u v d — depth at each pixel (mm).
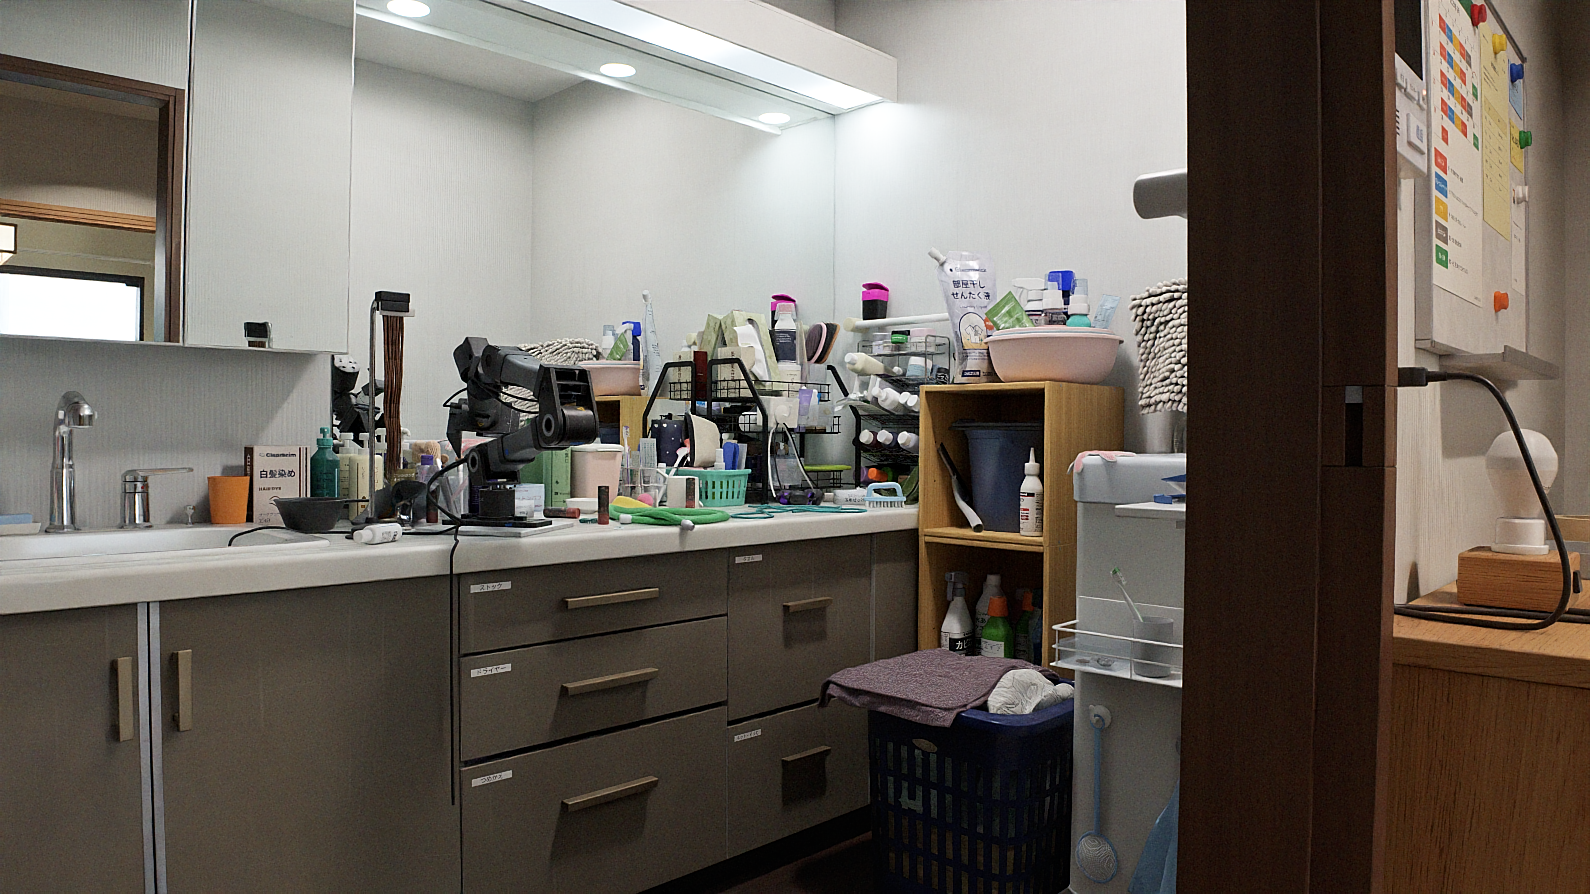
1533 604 888
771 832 2188
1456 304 1087
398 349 1658
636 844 1931
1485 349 1207
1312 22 774
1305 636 781
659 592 1966
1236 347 820
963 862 1981
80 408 1535
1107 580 1784
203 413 1877
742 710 2124
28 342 1674
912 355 2881
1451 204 1067
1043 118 2605
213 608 1400
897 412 2780
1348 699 764
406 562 1571
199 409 1872
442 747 1648
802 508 2350
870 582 2412
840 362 3097
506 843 1732
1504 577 905
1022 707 1958
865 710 2405
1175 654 1692
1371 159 751
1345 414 767
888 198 2965
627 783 1908
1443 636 787
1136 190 940
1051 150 2590
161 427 1825
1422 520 1031
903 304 2928
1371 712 752
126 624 1322
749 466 2642
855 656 2377
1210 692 834
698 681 2038
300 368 2004
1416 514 1012
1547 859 724
